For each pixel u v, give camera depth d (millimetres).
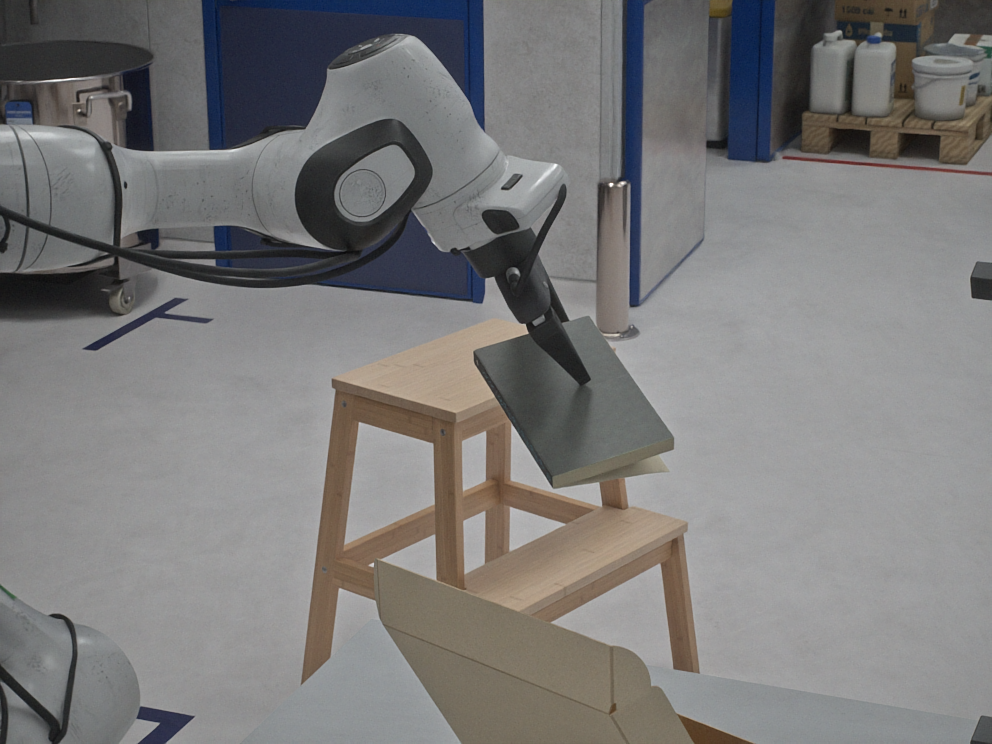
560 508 4079
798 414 5341
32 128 1608
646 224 6155
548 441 1768
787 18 7816
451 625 1865
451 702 1979
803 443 5153
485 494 4138
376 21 6071
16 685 1471
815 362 5714
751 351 5804
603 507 3985
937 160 7837
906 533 4642
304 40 6169
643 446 1760
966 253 6687
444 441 3605
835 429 5241
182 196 1753
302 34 6166
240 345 5879
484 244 1775
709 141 8029
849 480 4930
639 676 1763
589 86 5905
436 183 1740
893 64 7865
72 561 4530
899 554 4538
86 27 6416
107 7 6370
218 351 5831
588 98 5916
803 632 4191
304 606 4316
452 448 3596
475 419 3648
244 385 5570
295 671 4049
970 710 3888
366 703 2310
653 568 4479
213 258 1670
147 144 6099
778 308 6165
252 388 5548
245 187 1780
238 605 4322
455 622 1861
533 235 1800
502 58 5971
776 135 7860
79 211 1596
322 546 3829
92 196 1600
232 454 5108
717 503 4806
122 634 4202
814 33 8227
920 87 7783
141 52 6283
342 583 3813
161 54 6353
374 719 2277
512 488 4142
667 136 6273
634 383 1816
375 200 1697
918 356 5756
